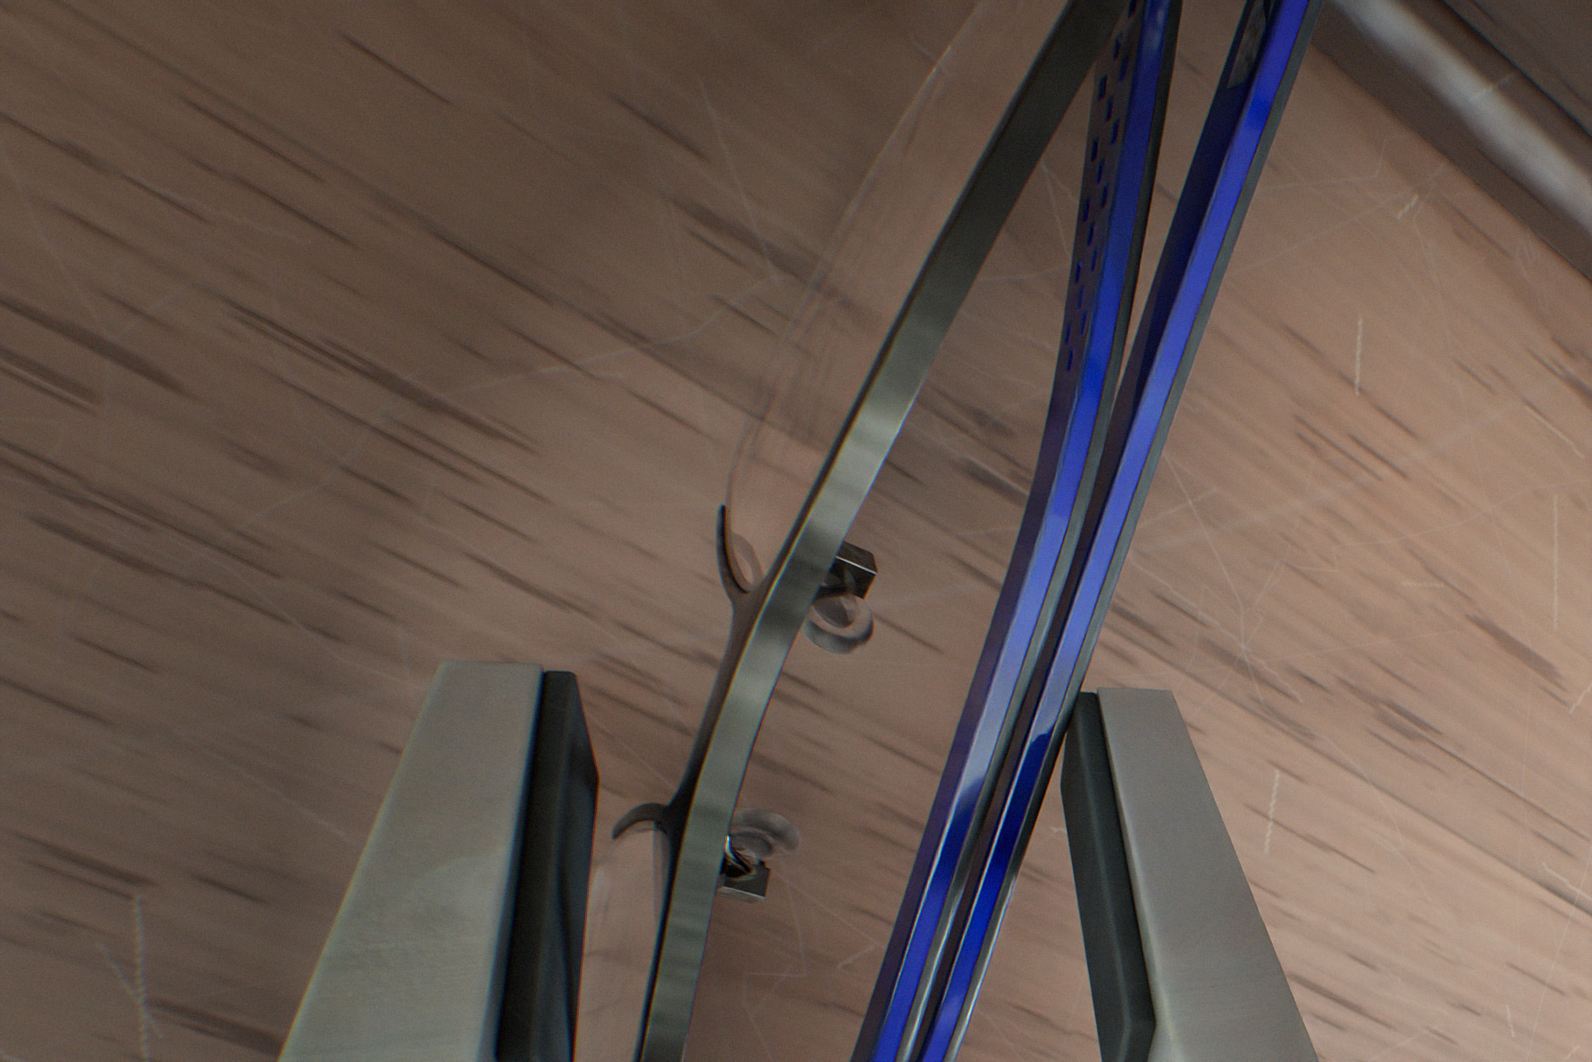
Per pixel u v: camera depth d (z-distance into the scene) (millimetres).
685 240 108
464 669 95
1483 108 119
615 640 113
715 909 122
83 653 100
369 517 105
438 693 93
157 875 106
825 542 89
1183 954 95
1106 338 103
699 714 117
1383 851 146
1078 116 117
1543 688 148
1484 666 145
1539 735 150
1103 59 107
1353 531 136
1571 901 157
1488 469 139
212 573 102
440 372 104
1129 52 103
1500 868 152
